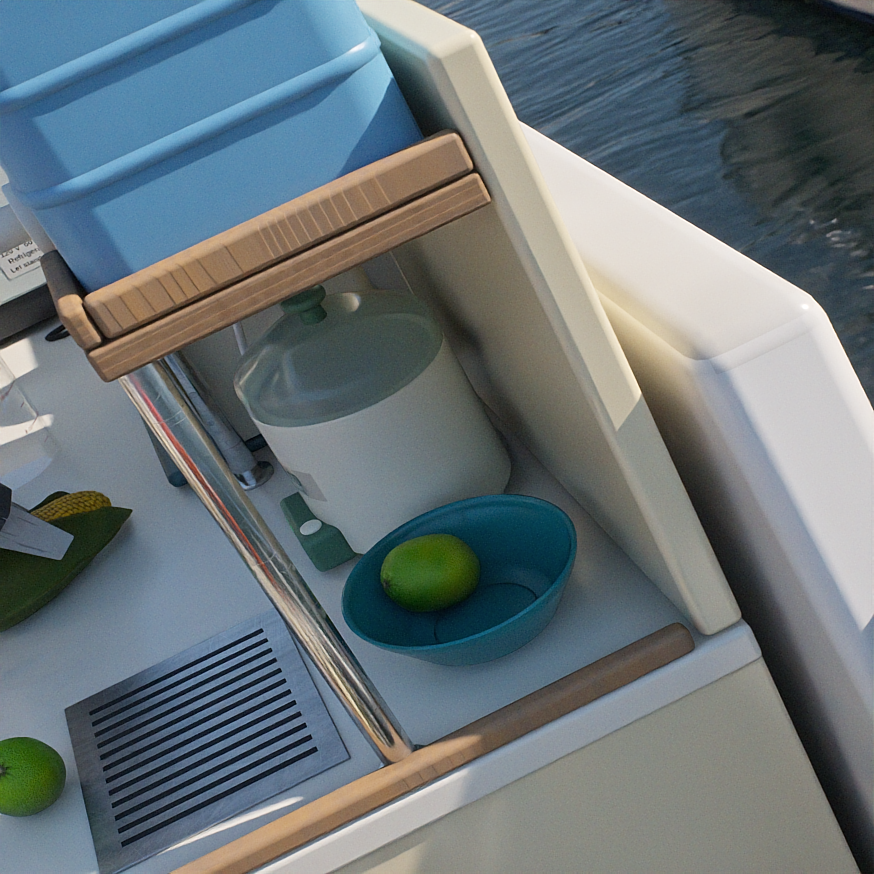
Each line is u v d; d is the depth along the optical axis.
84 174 0.630
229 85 0.631
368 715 0.791
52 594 1.086
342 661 0.771
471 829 0.841
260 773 0.866
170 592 1.058
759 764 0.883
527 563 0.919
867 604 0.764
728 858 0.912
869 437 0.745
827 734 0.920
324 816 0.802
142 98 0.623
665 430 0.850
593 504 0.913
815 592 0.766
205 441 0.697
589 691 0.815
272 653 0.955
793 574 0.772
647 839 0.885
